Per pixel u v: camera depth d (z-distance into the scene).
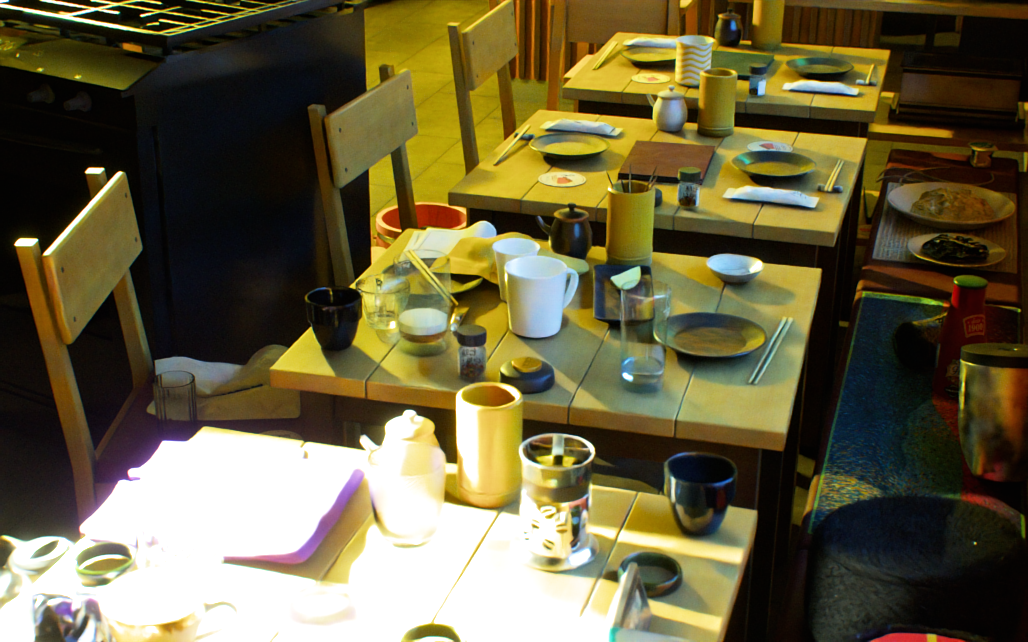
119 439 2.462
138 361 2.713
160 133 2.892
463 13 7.606
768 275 2.446
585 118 3.284
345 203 3.422
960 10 3.894
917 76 4.117
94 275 2.419
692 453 1.733
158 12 3.032
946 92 4.112
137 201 2.915
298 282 3.344
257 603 1.582
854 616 1.867
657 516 1.750
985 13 3.880
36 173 3.049
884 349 2.820
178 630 1.438
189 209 3.004
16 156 3.064
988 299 3.054
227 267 3.137
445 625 1.517
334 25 3.251
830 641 1.911
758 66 3.425
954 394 2.615
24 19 3.034
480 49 3.728
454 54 3.681
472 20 7.459
